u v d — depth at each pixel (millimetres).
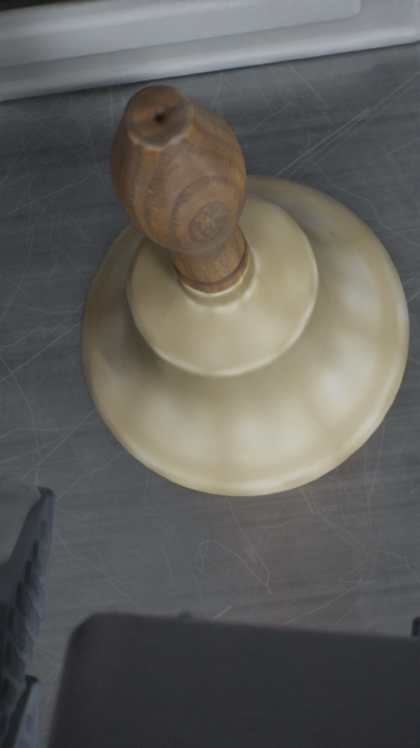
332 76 564
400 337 541
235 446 530
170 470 540
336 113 562
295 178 559
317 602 535
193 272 468
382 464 540
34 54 557
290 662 156
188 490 544
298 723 145
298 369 511
